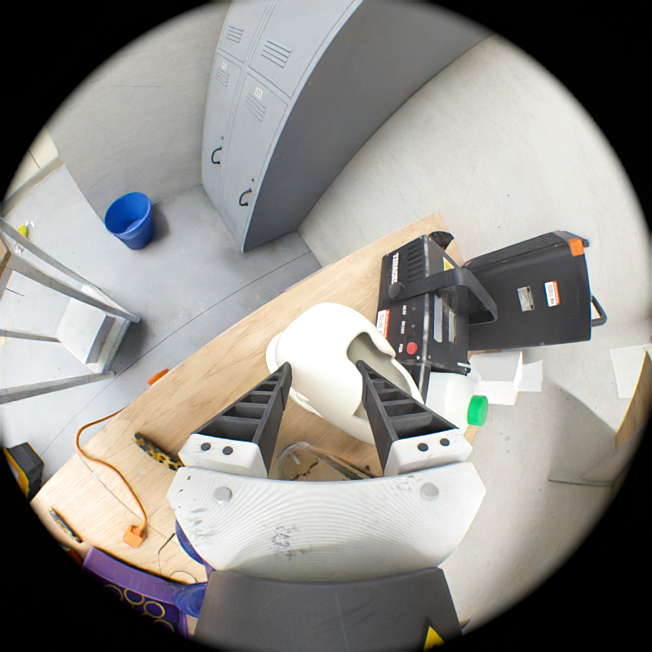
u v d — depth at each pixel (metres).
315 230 1.193
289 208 0.914
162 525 0.142
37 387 0.167
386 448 0.073
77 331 0.458
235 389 0.241
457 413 0.205
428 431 0.082
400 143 0.528
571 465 0.138
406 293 0.285
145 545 0.110
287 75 0.234
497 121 0.242
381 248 0.403
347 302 0.340
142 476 0.154
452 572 0.142
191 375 0.217
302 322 0.148
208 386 0.225
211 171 0.784
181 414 0.202
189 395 0.211
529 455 0.255
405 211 0.714
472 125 0.310
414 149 0.511
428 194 0.597
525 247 0.305
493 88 0.163
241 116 0.411
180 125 0.500
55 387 0.249
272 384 0.119
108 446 0.139
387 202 0.746
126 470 0.144
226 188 0.777
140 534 0.109
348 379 0.125
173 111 0.400
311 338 0.134
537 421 0.304
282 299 0.287
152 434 0.177
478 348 0.477
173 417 0.196
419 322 0.256
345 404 0.135
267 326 0.272
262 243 1.167
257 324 0.266
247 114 0.392
